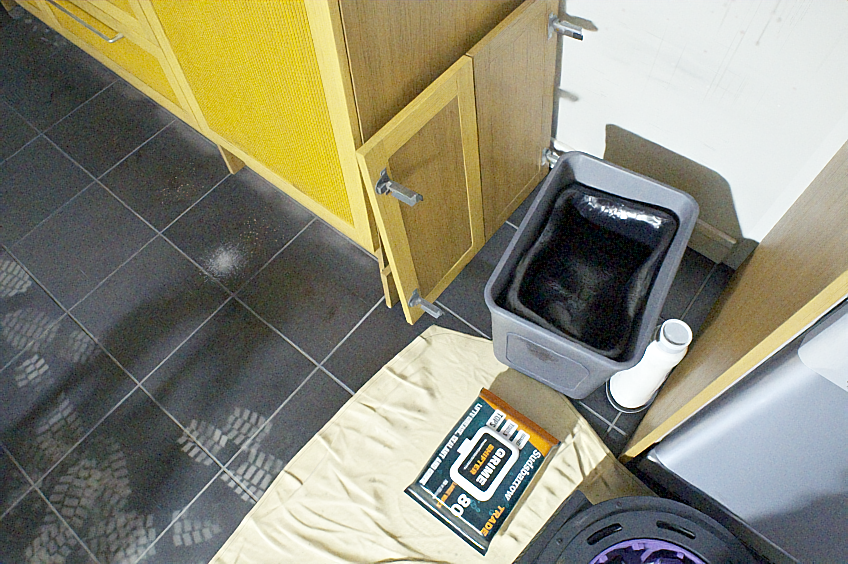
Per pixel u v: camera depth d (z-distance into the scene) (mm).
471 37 1111
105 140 1744
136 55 1427
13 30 2024
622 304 1171
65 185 1664
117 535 1201
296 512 1209
